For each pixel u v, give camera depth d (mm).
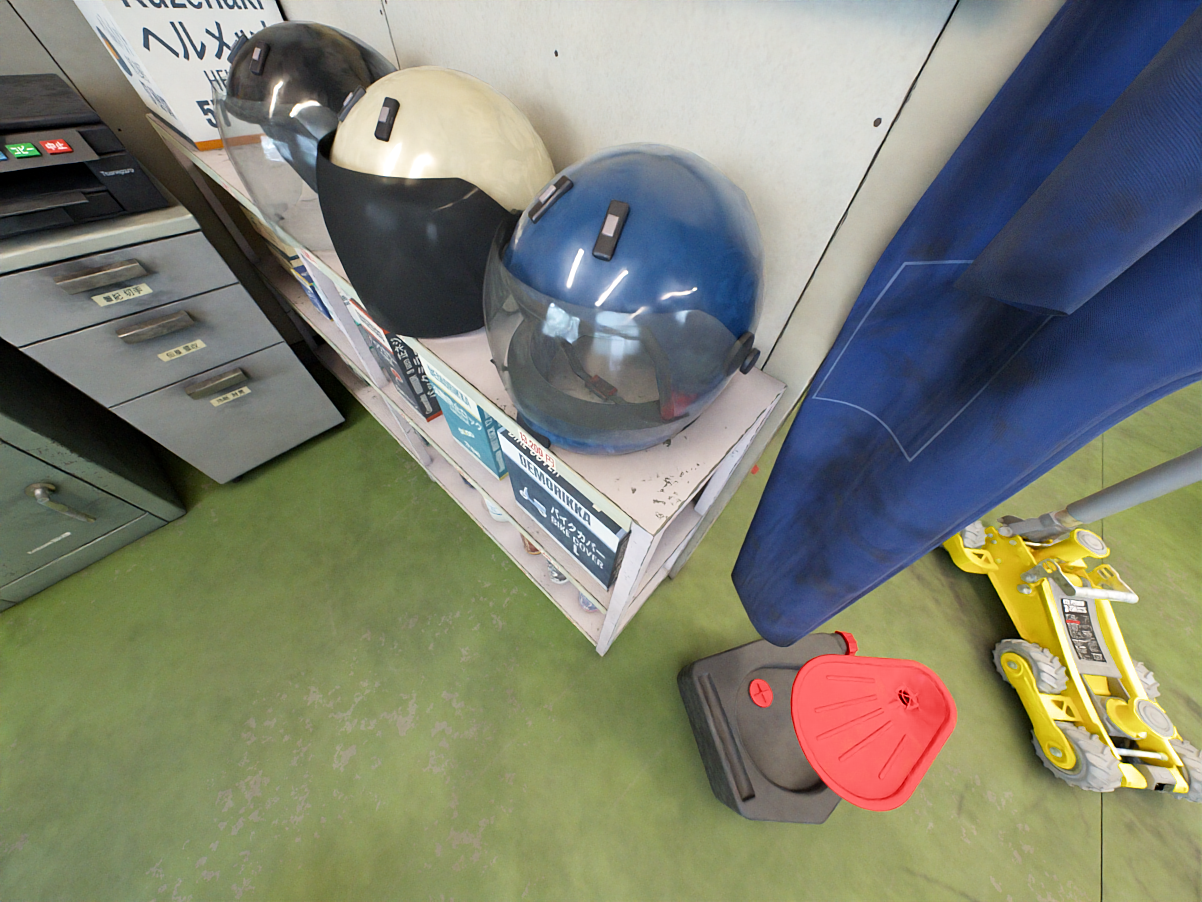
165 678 864
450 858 732
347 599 997
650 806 801
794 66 311
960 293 346
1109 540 1315
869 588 508
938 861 787
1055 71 234
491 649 954
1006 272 215
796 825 802
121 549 1025
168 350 862
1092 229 178
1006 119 250
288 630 942
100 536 979
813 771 750
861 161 317
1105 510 934
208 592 979
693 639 1008
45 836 706
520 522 710
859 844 793
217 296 872
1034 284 201
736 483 659
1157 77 159
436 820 762
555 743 852
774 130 344
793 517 583
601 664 954
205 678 870
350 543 1087
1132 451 1603
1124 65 237
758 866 761
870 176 316
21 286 671
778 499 597
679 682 913
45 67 789
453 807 775
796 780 737
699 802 812
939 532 396
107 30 695
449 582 1045
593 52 411
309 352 1480
